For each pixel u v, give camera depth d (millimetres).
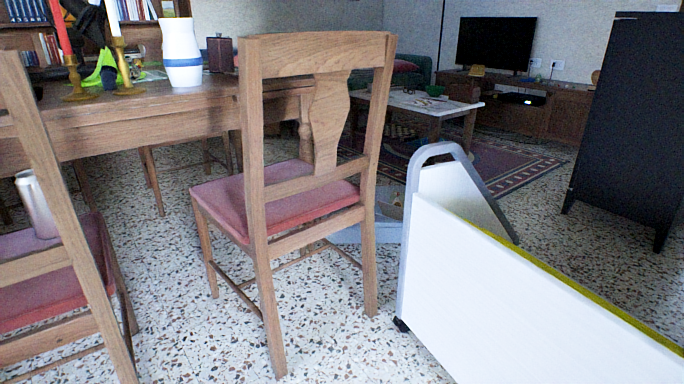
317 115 801
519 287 698
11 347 615
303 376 1035
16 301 659
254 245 867
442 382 1015
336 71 778
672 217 1486
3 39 1602
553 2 2938
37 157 513
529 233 1737
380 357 1094
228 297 1336
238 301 1317
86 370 1042
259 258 882
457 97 2398
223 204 1028
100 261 785
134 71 1160
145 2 2662
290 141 3086
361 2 4188
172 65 1038
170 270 1481
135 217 1886
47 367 851
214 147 2946
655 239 1558
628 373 533
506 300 735
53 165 530
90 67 1306
